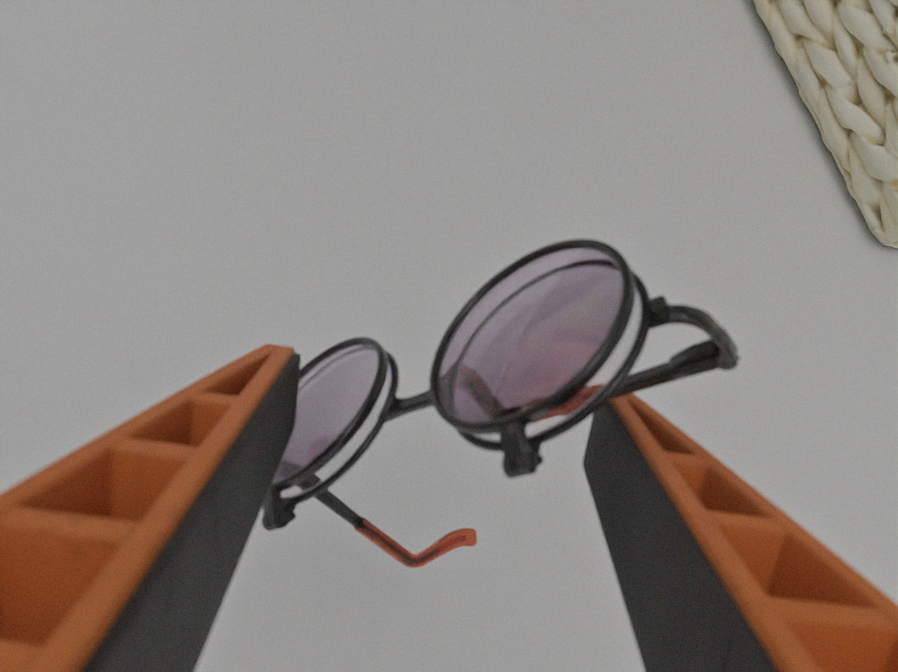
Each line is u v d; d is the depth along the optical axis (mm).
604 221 291
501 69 313
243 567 207
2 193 236
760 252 305
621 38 341
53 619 59
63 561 57
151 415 79
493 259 271
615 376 86
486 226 277
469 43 315
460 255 268
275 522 109
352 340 129
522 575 225
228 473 73
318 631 204
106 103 260
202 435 87
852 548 256
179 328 231
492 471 236
